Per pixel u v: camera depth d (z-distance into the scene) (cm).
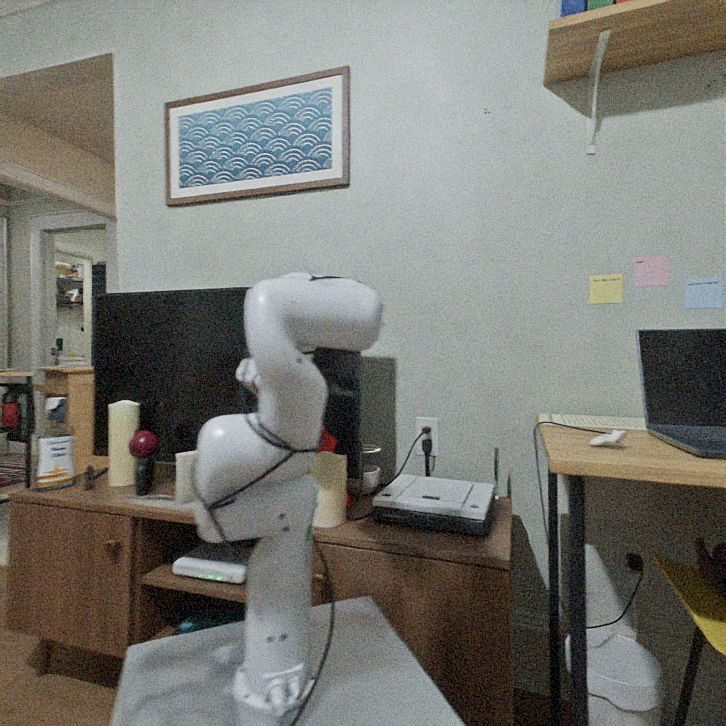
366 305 57.1
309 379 55.3
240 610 123.0
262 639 64.9
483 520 95.2
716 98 113.7
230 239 157.9
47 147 322.9
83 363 568.5
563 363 124.1
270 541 66.8
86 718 116.6
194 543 135.2
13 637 149.8
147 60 168.8
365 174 142.2
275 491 65.2
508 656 86.0
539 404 126.1
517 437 127.9
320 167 145.8
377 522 104.2
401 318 138.5
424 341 136.3
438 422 134.7
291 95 149.0
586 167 122.5
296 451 58.1
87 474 129.1
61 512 121.8
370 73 141.7
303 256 149.1
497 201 129.6
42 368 261.6
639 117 118.7
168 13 165.7
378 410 140.9
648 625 118.2
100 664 136.0
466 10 132.5
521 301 127.6
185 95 163.7
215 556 118.6
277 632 64.7
